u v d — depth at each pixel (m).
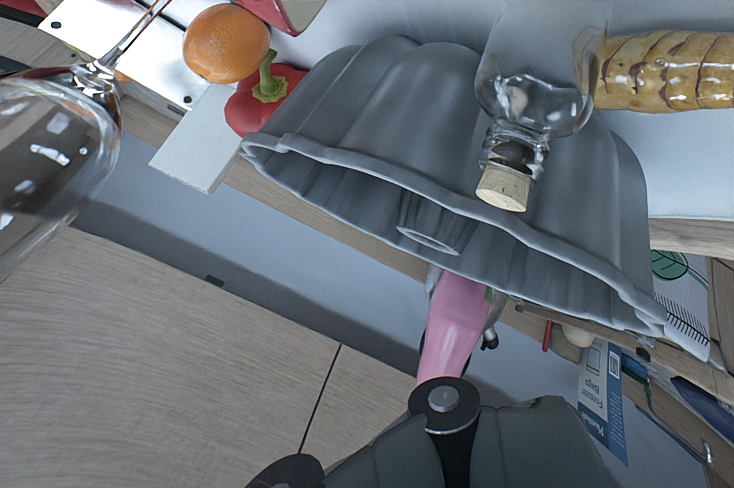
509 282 0.354
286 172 0.336
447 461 0.073
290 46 0.377
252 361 0.869
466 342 0.366
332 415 0.897
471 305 0.376
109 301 0.818
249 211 1.111
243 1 0.225
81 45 0.408
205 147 0.523
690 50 0.168
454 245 0.263
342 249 1.172
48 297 0.797
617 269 0.178
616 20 0.198
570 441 0.074
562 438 0.074
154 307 0.837
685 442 1.173
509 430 0.075
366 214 0.386
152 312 0.834
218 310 0.872
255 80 0.386
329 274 1.137
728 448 1.350
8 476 0.760
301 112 0.235
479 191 0.131
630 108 0.188
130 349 0.812
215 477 0.819
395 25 0.279
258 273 1.071
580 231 0.182
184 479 0.806
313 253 1.139
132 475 0.790
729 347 0.828
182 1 0.391
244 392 0.852
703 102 0.169
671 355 0.851
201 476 0.813
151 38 0.430
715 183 0.279
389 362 1.123
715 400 0.865
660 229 0.349
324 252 1.151
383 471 0.070
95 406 0.788
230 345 0.863
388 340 1.140
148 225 1.013
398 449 0.072
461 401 0.079
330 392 0.905
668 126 0.249
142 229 1.006
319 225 1.076
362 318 1.132
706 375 0.805
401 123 0.194
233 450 0.831
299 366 0.897
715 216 0.317
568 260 0.170
